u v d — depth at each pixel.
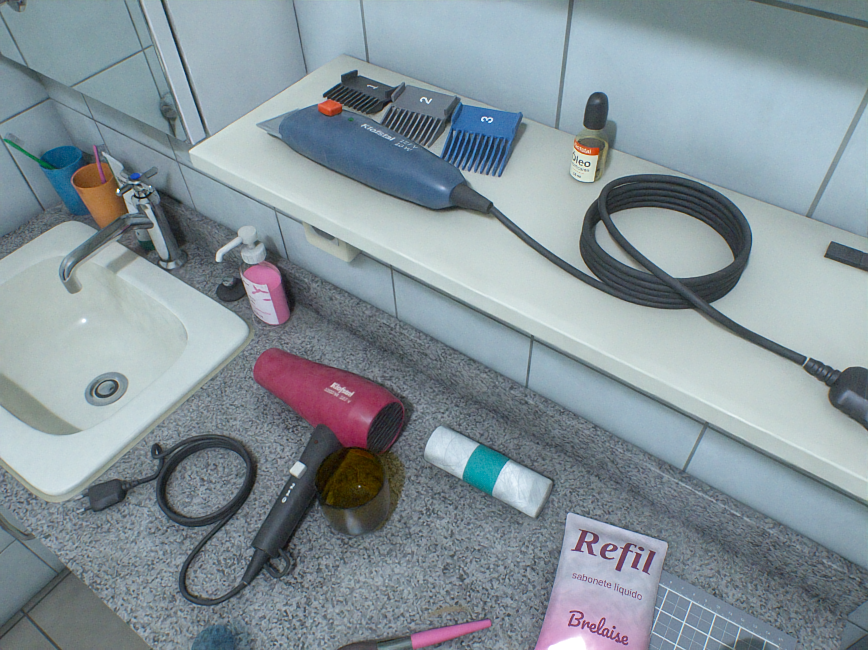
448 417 0.885
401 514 0.799
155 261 1.095
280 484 0.829
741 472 0.694
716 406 0.375
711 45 0.442
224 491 0.825
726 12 0.424
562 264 0.443
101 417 1.060
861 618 0.729
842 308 0.419
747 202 0.487
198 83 0.595
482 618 0.720
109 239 0.966
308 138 0.506
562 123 0.551
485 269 0.450
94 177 1.118
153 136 0.994
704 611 0.714
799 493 0.663
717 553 0.758
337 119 0.504
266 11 0.622
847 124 0.424
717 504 0.723
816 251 0.452
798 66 0.420
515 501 0.770
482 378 0.844
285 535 0.758
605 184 0.505
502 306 0.431
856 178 0.442
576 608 0.679
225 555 0.773
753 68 0.436
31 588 1.573
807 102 0.430
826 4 0.390
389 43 0.607
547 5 0.493
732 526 0.732
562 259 0.454
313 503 0.811
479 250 0.462
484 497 0.810
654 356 0.399
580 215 0.483
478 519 0.792
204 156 0.543
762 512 0.715
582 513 0.793
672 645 0.693
